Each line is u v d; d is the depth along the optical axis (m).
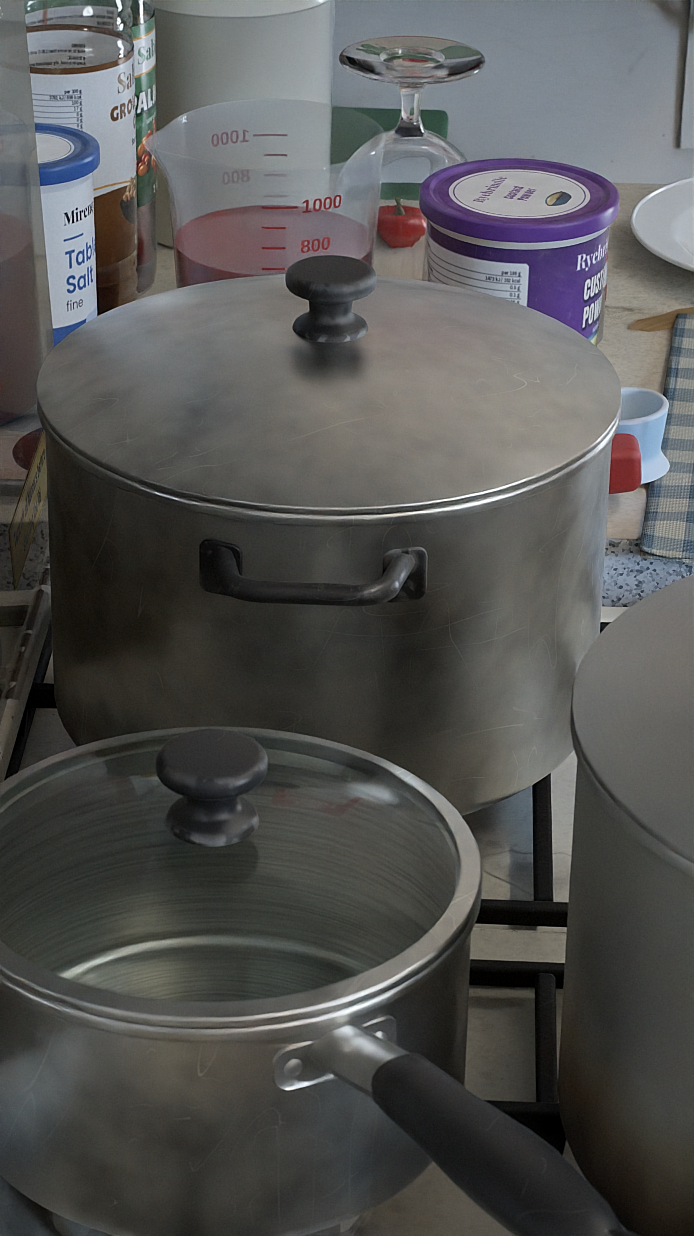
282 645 1.188
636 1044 0.973
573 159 2.261
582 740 0.976
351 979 0.969
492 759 1.237
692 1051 0.949
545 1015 1.165
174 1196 0.988
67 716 1.287
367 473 1.169
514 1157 0.874
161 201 1.815
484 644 1.208
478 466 1.180
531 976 1.193
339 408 1.197
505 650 1.216
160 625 1.206
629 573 1.494
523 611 1.214
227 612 1.188
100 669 1.243
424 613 1.187
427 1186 1.098
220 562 1.160
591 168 2.264
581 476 1.216
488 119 2.250
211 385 1.215
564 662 1.251
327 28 1.787
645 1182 0.989
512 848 1.302
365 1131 0.997
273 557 1.171
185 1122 0.974
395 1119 0.920
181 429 1.194
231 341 1.245
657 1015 0.958
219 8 1.739
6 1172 1.022
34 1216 1.080
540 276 1.518
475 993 1.206
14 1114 1.005
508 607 1.207
